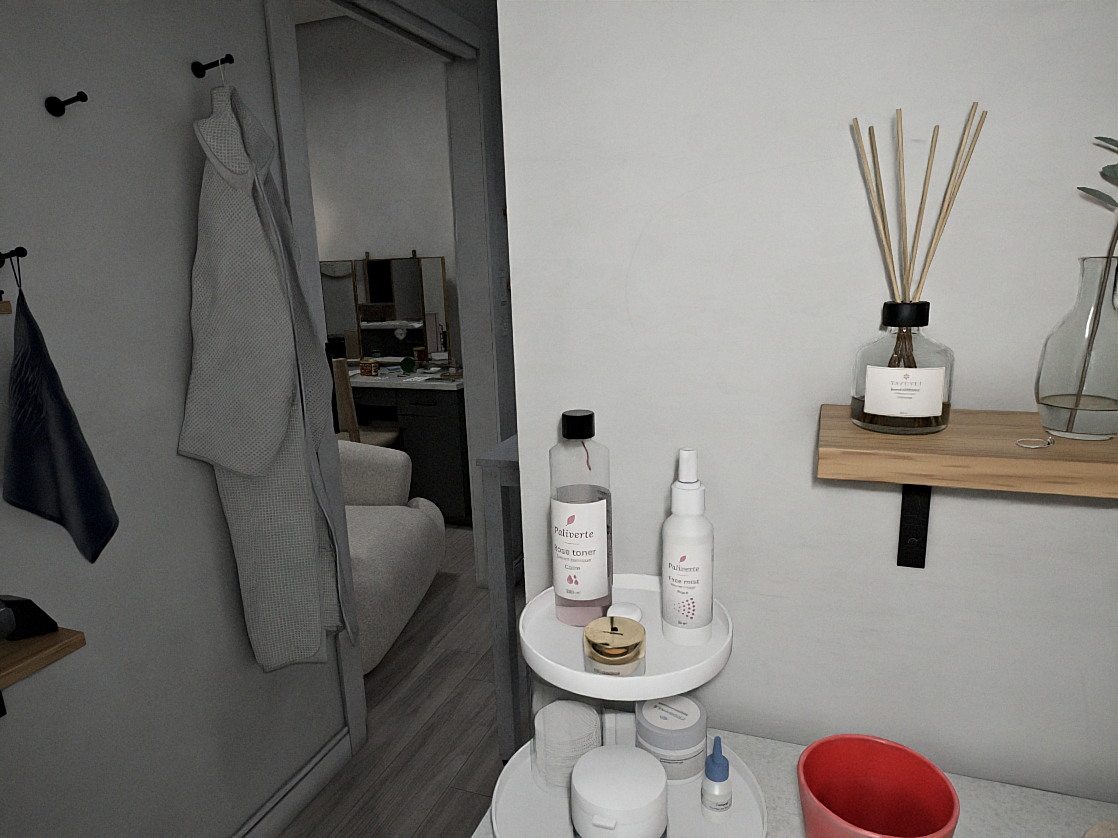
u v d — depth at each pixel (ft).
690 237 2.062
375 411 13.563
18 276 3.656
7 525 3.661
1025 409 1.862
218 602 4.994
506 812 1.949
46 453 3.669
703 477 2.206
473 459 9.361
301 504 4.959
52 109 3.755
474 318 8.908
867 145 1.855
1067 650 1.953
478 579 9.752
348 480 9.612
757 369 2.078
